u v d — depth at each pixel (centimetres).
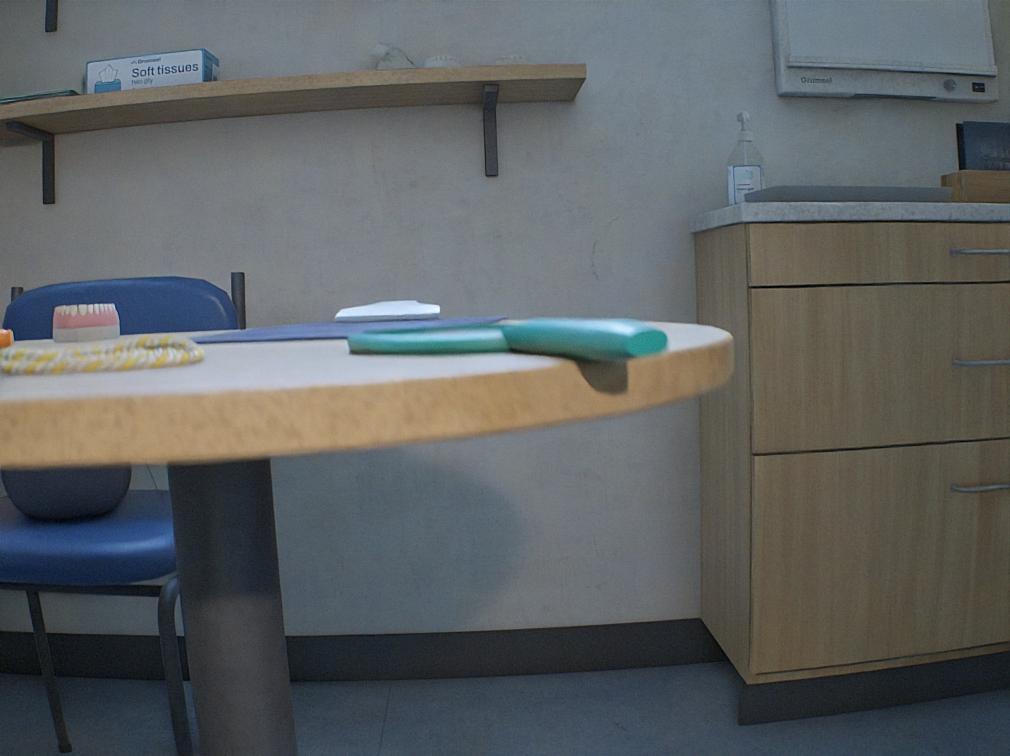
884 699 188.3
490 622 220.2
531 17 210.5
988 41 208.8
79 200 209.8
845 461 177.0
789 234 173.5
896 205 173.2
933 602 179.8
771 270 173.8
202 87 184.7
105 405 43.3
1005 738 167.1
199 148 210.0
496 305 215.0
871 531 178.2
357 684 217.6
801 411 176.0
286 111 207.4
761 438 176.0
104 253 210.9
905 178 216.1
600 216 214.3
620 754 179.0
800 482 176.9
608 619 221.1
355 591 218.6
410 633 219.4
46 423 43.0
